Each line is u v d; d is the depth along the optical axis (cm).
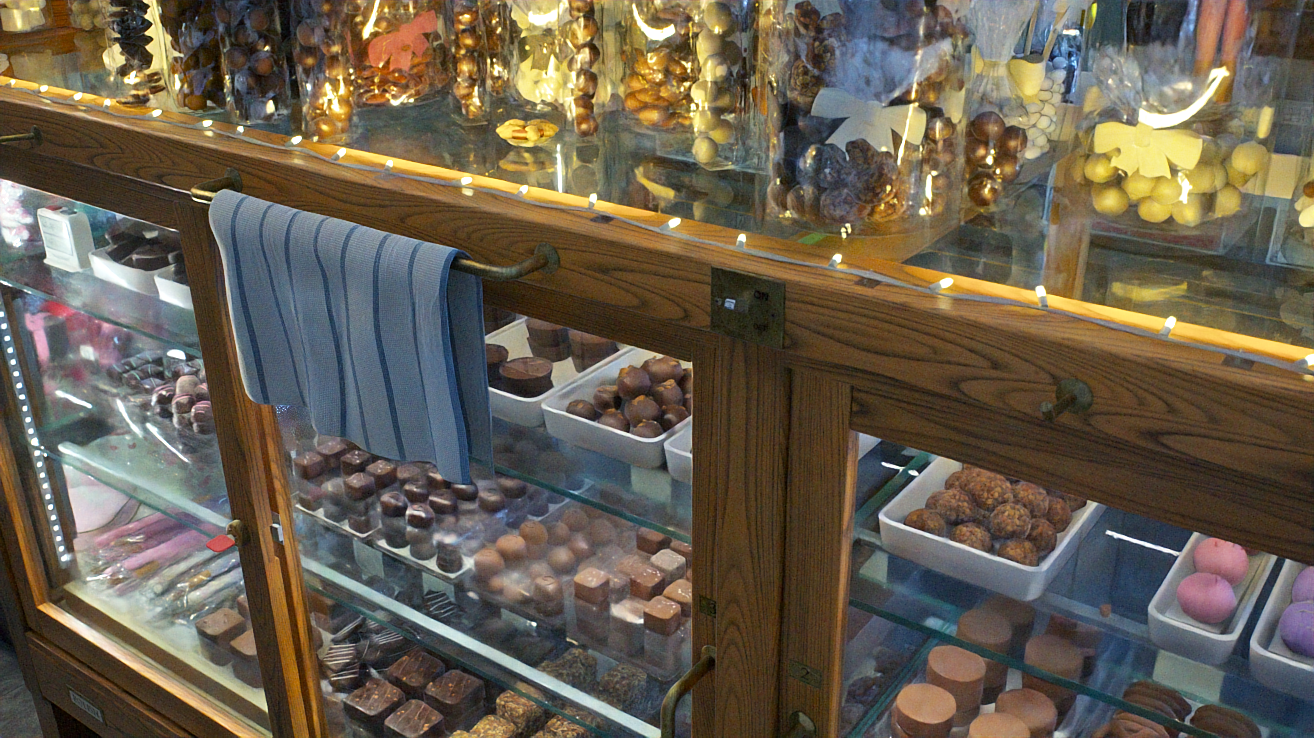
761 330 73.9
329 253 87.7
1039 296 65.9
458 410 85.4
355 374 89.9
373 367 88.3
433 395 85.7
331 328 91.5
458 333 86.8
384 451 91.6
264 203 92.3
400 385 88.1
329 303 90.7
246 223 92.6
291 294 91.9
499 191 86.4
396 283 84.6
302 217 89.6
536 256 81.7
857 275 70.9
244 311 96.0
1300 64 82.9
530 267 80.9
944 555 87.9
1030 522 88.8
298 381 97.5
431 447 89.5
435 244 82.9
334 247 87.2
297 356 95.4
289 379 98.2
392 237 84.7
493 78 113.3
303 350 93.4
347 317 88.6
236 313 96.4
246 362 98.4
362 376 89.4
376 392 89.1
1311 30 80.4
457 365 88.0
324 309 91.0
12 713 187.1
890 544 90.5
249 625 158.4
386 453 91.6
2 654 200.3
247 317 96.2
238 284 95.2
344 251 86.6
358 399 90.8
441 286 81.6
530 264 80.9
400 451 90.7
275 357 97.7
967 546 88.4
